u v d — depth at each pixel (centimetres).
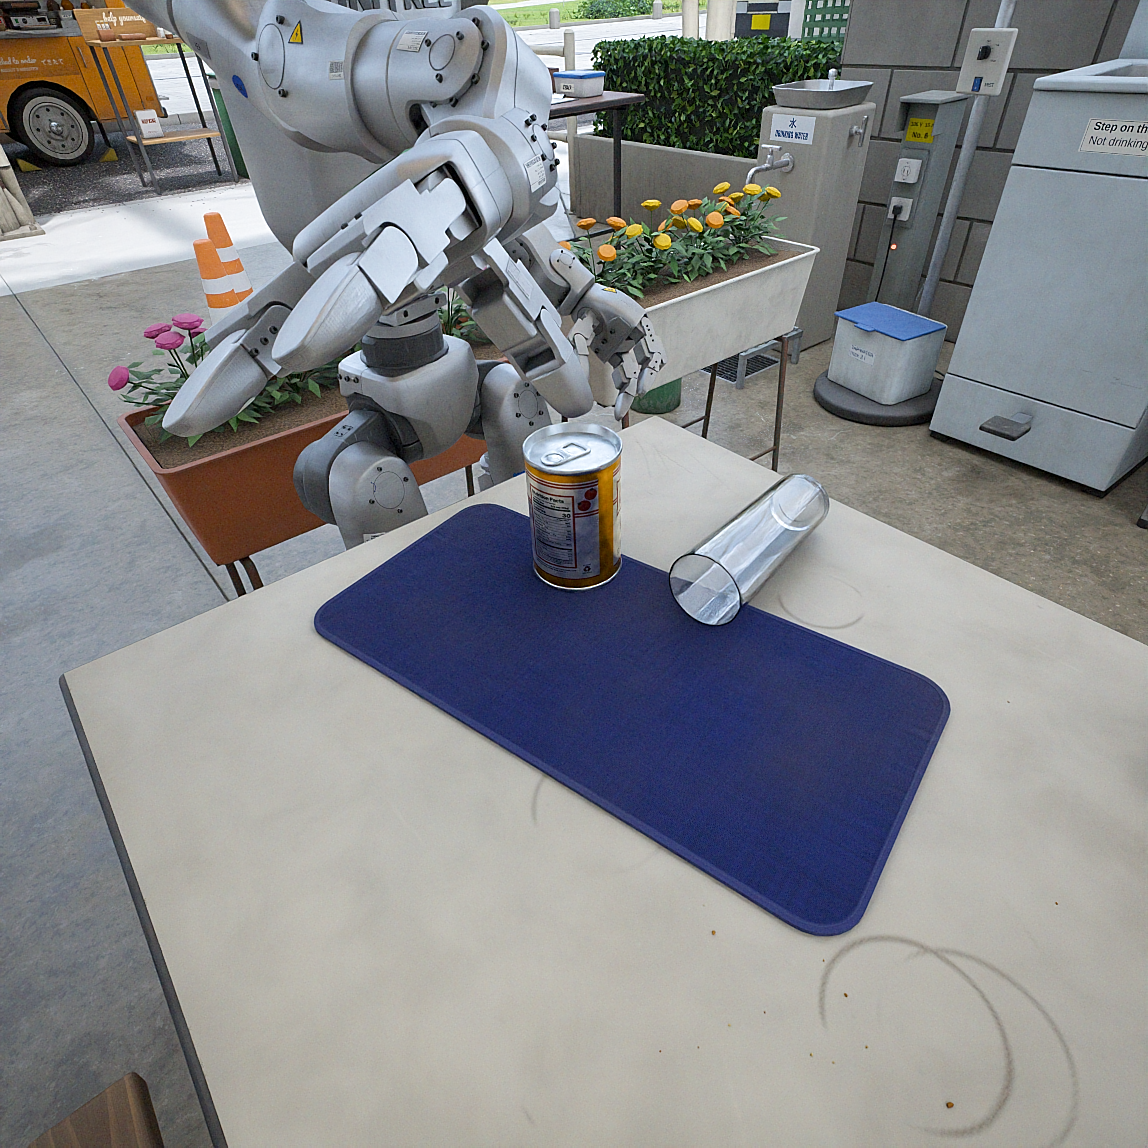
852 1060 32.0
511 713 47.4
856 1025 33.0
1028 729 45.2
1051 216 166.9
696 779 42.9
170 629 55.7
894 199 239.8
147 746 47.0
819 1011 33.5
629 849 40.0
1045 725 45.4
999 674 48.8
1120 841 39.4
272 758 45.8
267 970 35.9
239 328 24.4
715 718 46.4
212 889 39.3
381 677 50.8
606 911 37.4
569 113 286.5
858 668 49.3
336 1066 32.6
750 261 164.9
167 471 97.9
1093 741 44.4
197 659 53.0
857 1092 31.1
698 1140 30.0
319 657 52.7
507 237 33.8
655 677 49.3
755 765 43.5
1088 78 153.2
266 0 44.9
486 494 68.9
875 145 257.5
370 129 39.4
